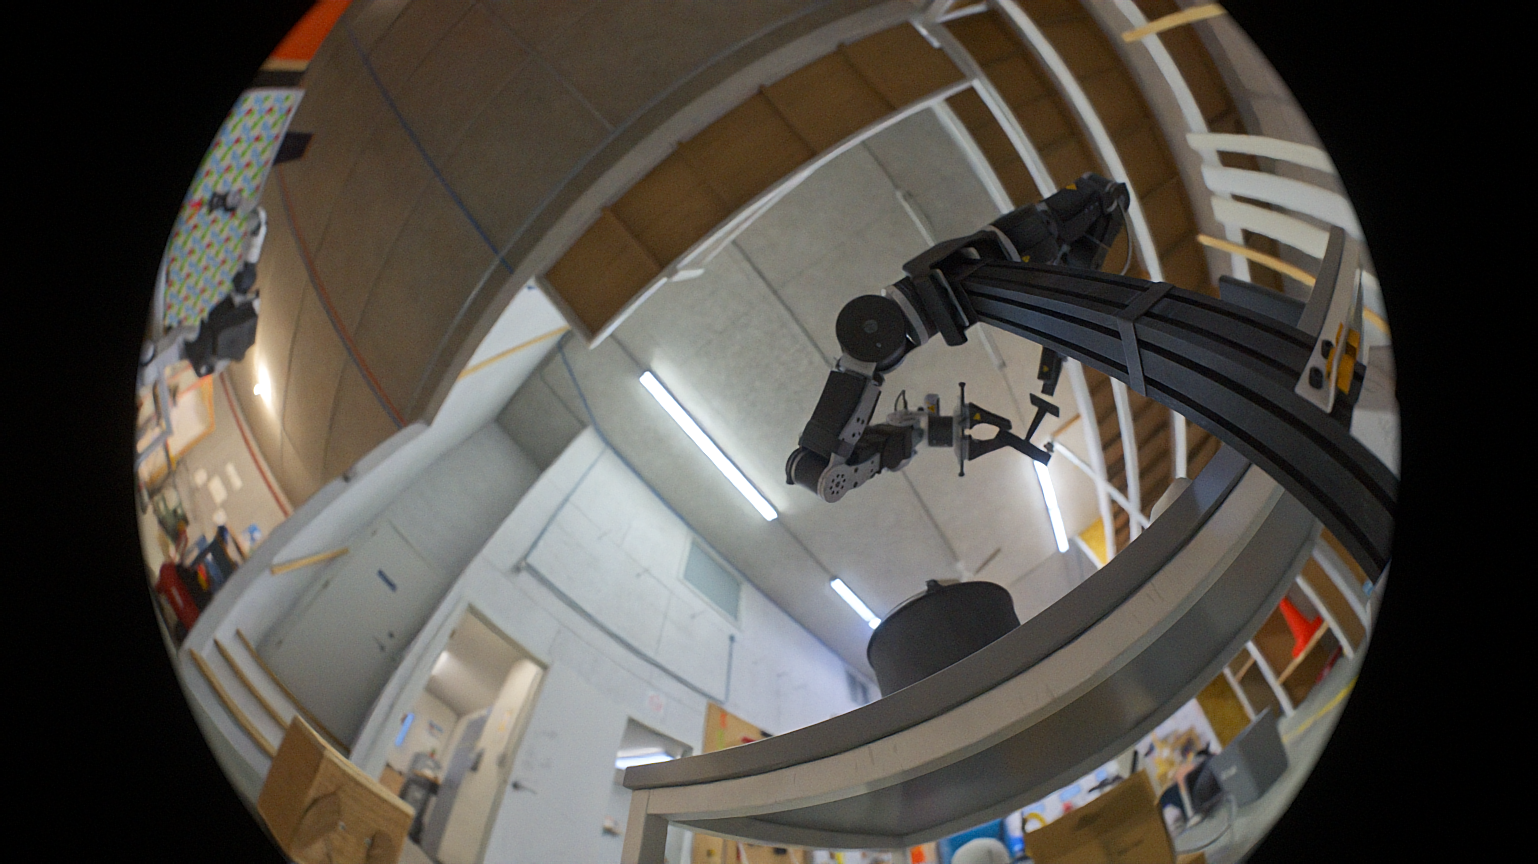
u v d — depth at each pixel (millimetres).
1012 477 4985
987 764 330
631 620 3440
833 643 6455
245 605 600
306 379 2280
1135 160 1098
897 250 3779
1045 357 546
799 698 4822
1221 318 113
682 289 3991
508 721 2229
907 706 256
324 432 2570
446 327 2212
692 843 2114
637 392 4495
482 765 1885
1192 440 1834
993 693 225
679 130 1735
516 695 2520
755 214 2356
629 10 1303
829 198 3558
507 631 2277
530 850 1155
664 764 347
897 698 268
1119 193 373
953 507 5187
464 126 1549
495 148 1684
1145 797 401
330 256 1777
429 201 1775
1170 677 315
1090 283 237
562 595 2944
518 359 3404
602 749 2179
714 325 4167
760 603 5621
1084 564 5860
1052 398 4456
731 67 1571
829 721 289
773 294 4022
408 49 1009
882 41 1518
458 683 3630
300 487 2954
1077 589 226
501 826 1140
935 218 3595
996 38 1357
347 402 2431
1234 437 113
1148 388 190
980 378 4379
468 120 1540
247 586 630
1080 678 183
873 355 523
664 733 2815
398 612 2251
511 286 2099
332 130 1141
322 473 2819
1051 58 908
